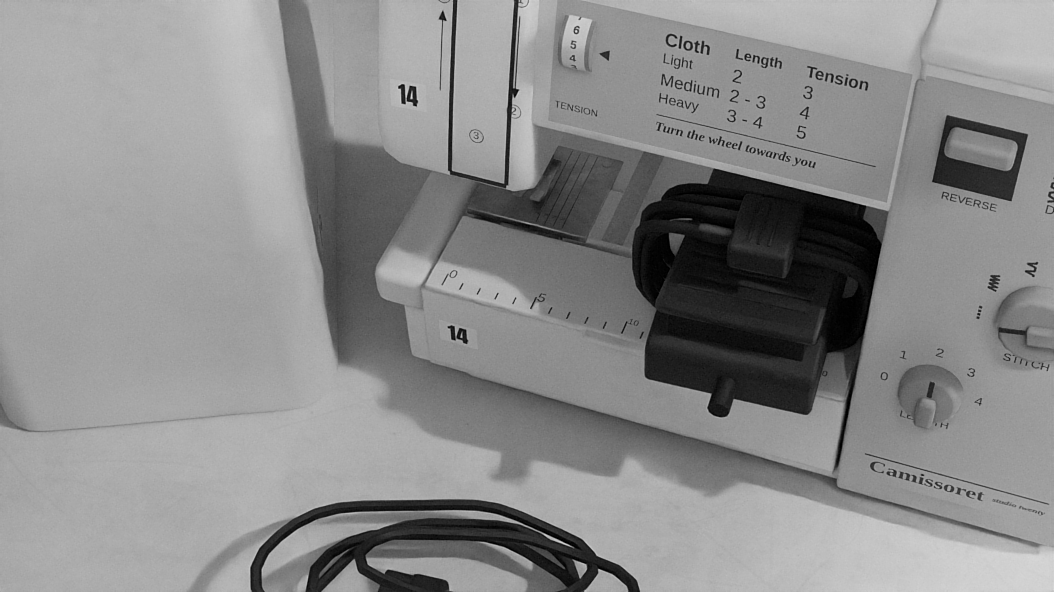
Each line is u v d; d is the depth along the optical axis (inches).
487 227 36.87
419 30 31.99
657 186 37.52
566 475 36.81
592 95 31.62
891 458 34.35
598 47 31.05
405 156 34.03
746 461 36.90
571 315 35.21
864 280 32.23
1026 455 32.90
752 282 33.07
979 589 34.65
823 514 35.96
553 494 36.51
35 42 29.59
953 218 30.28
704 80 30.64
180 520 36.35
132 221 33.20
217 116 31.34
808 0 29.56
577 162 38.01
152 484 36.97
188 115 31.25
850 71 29.55
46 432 37.96
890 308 31.86
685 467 36.85
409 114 33.11
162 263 34.19
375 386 38.52
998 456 33.20
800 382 32.55
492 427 37.69
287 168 33.37
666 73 30.84
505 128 32.49
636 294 35.52
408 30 32.07
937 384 32.04
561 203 37.22
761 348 32.78
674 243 36.43
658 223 33.01
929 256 30.89
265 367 36.97
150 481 37.02
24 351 35.84
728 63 30.30
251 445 37.57
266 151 32.47
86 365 36.37
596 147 38.36
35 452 37.61
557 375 36.58
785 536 35.64
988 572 34.90
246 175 32.60
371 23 46.57
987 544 35.33
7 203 32.50
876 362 32.77
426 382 38.55
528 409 37.98
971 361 31.92
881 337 32.35
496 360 36.99
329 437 37.65
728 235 32.21
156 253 33.95
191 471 37.16
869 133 30.03
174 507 36.57
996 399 32.27
